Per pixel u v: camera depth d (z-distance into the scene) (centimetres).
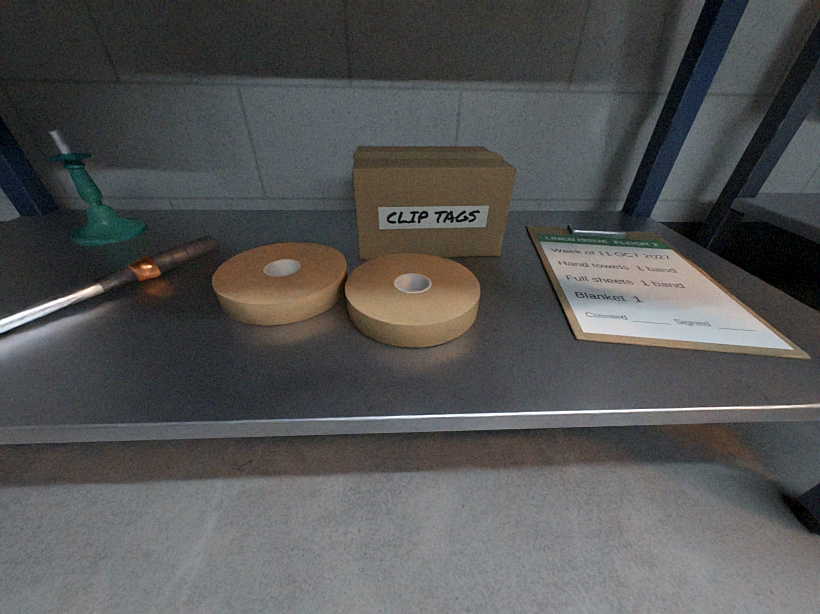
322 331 34.9
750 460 45.0
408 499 40.0
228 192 68.9
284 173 67.2
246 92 58.8
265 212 64.0
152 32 53.5
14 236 52.9
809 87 53.7
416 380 29.6
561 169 69.2
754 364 32.0
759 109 64.2
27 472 41.8
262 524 37.5
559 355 32.6
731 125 65.7
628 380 30.0
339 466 43.2
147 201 69.2
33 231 54.6
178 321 35.8
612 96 61.8
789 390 29.4
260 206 71.0
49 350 31.8
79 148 62.8
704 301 40.2
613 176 70.6
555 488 41.4
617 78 60.1
